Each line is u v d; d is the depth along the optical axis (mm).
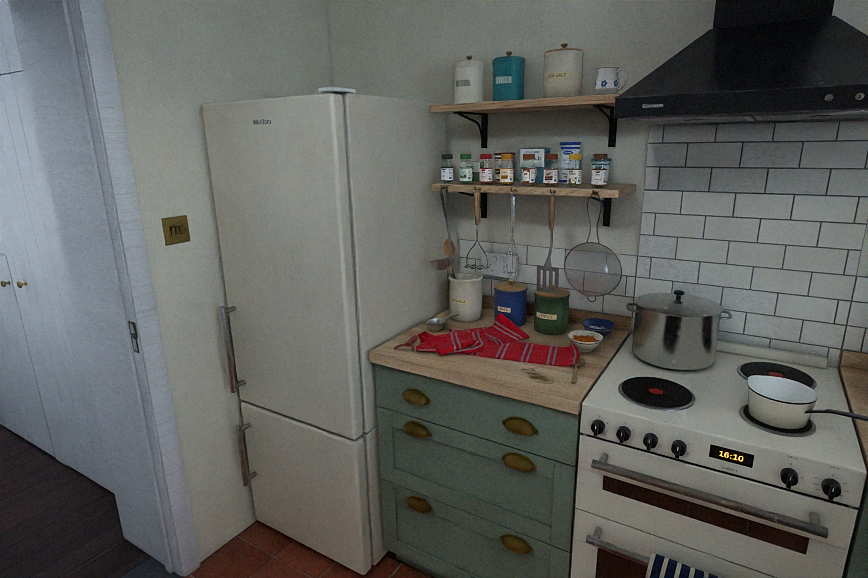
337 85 2307
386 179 1726
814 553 1167
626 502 1380
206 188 1863
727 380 1498
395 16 2077
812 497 1157
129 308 1700
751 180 1571
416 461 1777
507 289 1889
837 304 1537
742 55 1227
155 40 1647
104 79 1521
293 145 1586
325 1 2228
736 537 1250
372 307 1750
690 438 1257
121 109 1572
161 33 1660
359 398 1753
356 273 1662
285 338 1823
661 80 1267
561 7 1745
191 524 1970
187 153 1785
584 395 1417
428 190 1951
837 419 1283
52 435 2685
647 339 1584
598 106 1564
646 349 1593
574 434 1426
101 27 1497
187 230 1817
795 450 1160
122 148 1588
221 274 1962
